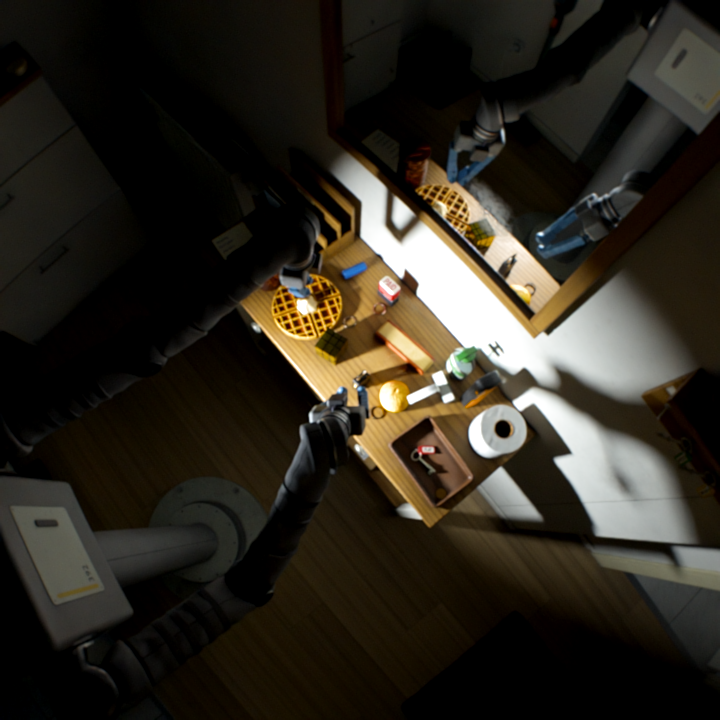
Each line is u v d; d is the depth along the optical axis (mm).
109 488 1918
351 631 1840
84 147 1323
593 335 670
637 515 909
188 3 843
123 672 662
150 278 2010
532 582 1841
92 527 1903
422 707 1797
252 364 1956
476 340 1029
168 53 1174
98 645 1853
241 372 1953
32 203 1359
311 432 722
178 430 1935
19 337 1833
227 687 1826
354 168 904
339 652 1832
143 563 1086
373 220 1016
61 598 655
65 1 1002
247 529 1842
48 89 1059
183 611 774
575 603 1827
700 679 1766
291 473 767
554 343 778
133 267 2018
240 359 1959
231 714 1814
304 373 1105
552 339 775
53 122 1164
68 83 1261
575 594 1831
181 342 753
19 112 1056
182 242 2024
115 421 1946
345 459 742
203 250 1144
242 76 953
